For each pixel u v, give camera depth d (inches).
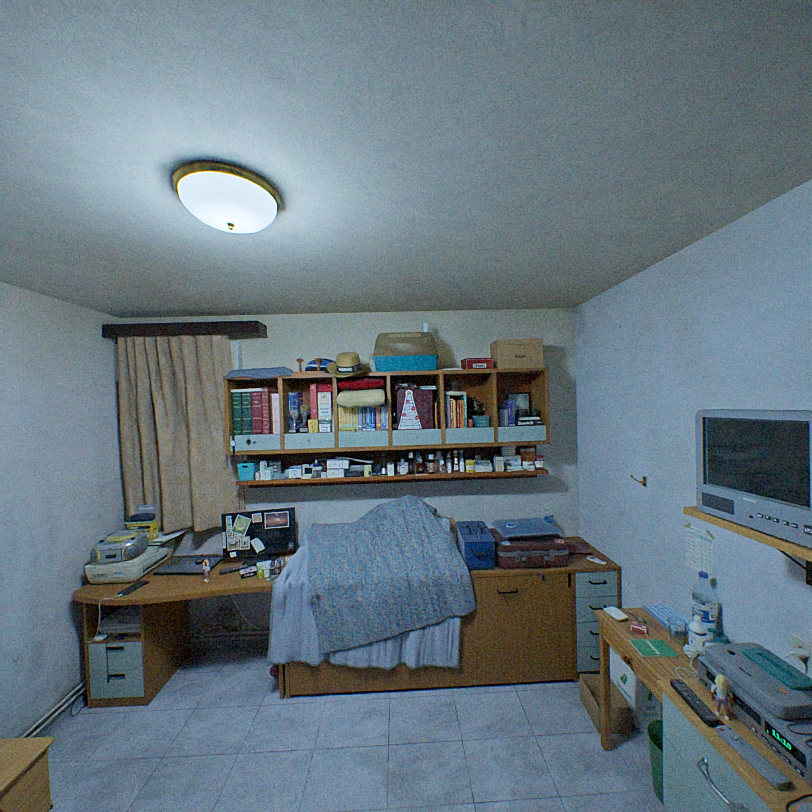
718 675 43.81
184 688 90.15
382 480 105.85
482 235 58.98
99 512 94.33
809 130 37.04
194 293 83.72
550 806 61.36
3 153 36.86
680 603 69.74
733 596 58.39
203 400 99.45
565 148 38.97
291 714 81.68
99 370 95.77
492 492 107.78
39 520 78.40
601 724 71.60
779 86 31.60
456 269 73.78
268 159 39.31
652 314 75.11
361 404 91.85
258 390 95.81
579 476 107.89
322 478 97.41
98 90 30.06
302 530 106.04
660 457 74.08
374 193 46.32
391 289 85.39
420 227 55.69
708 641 56.93
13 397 73.82
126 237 55.77
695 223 56.78
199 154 38.16
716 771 40.97
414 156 39.58
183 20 24.86
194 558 98.20
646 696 74.61
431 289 86.30
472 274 76.95
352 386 93.09
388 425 95.88
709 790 41.98
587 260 70.94
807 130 37.03
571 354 108.04
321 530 95.17
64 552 84.03
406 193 46.54
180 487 100.90
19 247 57.75
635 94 32.17
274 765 69.98
